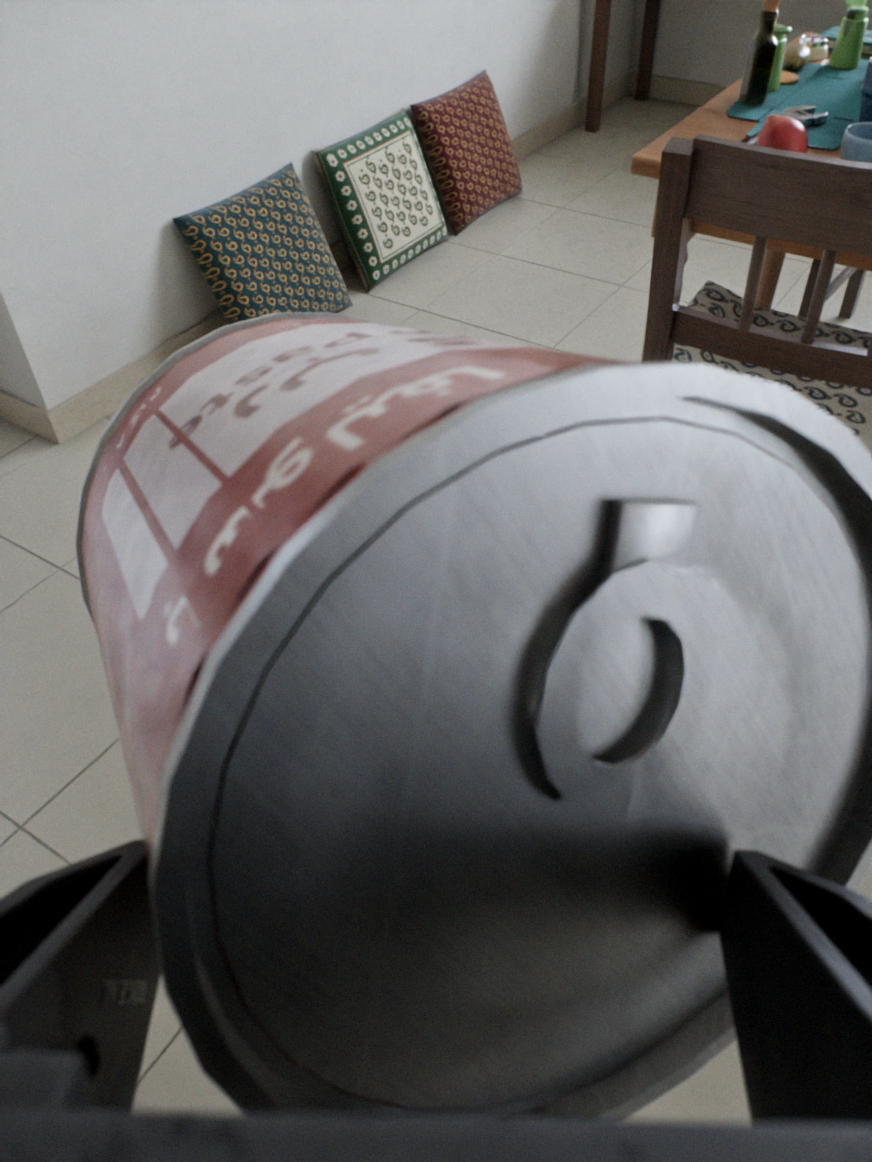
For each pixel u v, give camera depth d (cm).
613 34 381.1
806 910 10.7
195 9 207.8
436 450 7.6
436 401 8.5
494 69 317.4
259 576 7.9
